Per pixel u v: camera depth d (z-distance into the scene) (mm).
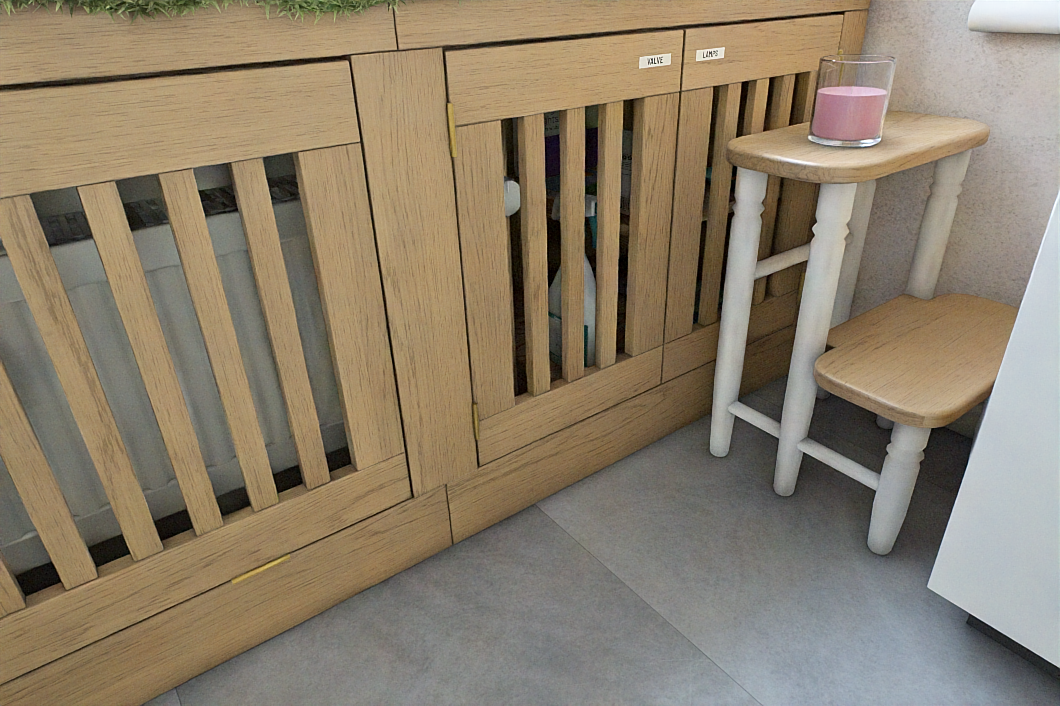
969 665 717
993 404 605
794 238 1092
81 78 504
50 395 649
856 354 833
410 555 853
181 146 538
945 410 724
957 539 671
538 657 741
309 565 766
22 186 489
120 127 510
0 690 614
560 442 942
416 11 607
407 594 823
